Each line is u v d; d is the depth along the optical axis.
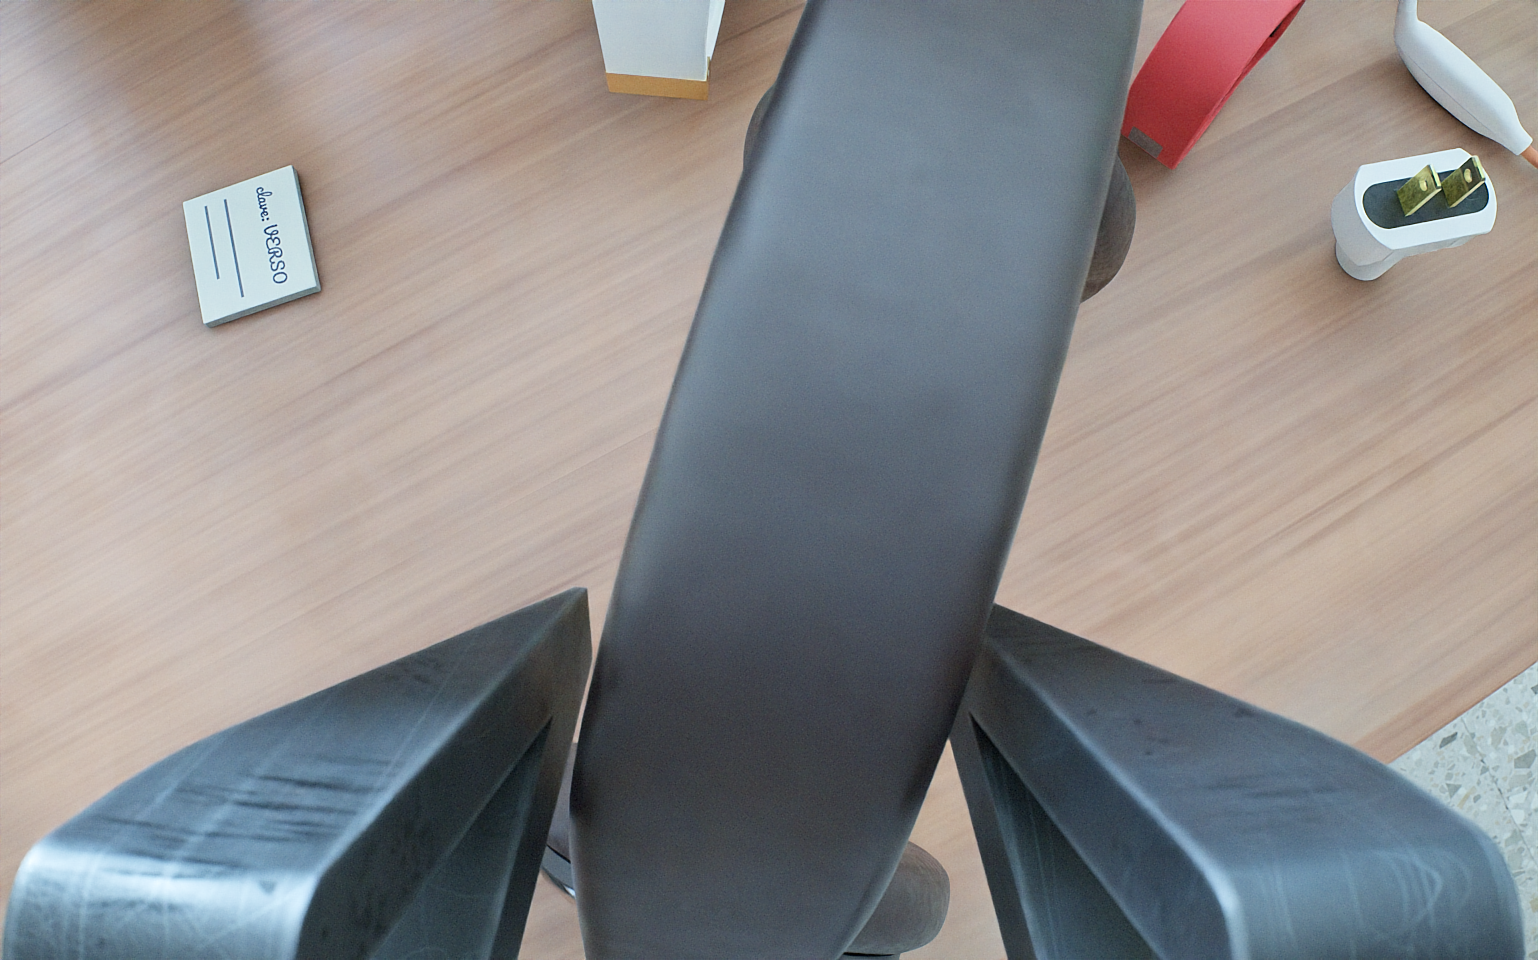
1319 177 0.324
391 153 0.328
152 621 0.305
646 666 0.116
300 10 0.338
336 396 0.315
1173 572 0.304
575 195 0.325
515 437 0.313
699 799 0.120
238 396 0.316
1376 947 0.068
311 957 0.070
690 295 0.319
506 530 0.308
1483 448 0.309
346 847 0.076
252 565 0.307
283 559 0.307
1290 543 0.305
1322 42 0.332
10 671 0.302
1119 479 0.308
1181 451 0.310
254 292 0.317
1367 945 0.068
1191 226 0.321
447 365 0.317
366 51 0.335
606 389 0.315
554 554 0.307
